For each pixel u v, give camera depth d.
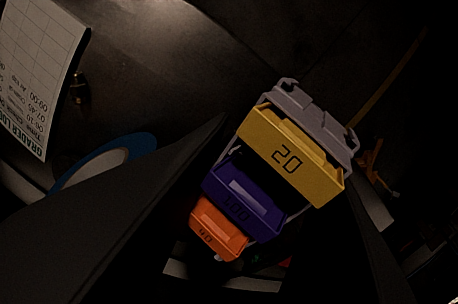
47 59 0.126
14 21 0.093
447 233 1.078
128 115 0.177
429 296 1.732
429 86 1.079
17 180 0.190
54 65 0.131
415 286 2.199
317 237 0.052
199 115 0.184
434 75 1.020
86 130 0.180
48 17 0.105
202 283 0.313
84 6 0.115
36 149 0.177
